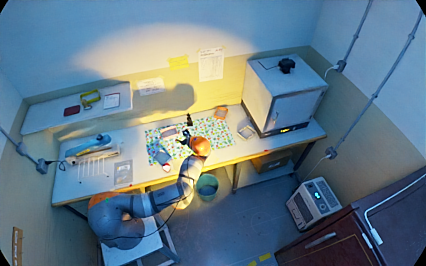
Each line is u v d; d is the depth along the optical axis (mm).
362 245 804
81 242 1724
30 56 1193
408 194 856
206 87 1846
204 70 1701
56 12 1067
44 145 1557
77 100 1455
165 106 1877
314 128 1895
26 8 979
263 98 1577
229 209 2315
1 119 1118
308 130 1880
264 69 1637
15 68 1207
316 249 1180
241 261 1977
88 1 1087
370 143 1421
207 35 1478
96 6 1122
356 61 1379
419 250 682
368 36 1231
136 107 1790
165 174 1607
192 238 2121
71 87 1460
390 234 750
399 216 794
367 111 1391
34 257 1091
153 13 1257
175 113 1980
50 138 1668
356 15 1268
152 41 1395
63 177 1581
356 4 1239
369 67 1289
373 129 1372
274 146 1769
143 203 1077
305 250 1317
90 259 1779
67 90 1466
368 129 1415
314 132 1865
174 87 1746
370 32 1208
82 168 1637
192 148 1447
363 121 1444
